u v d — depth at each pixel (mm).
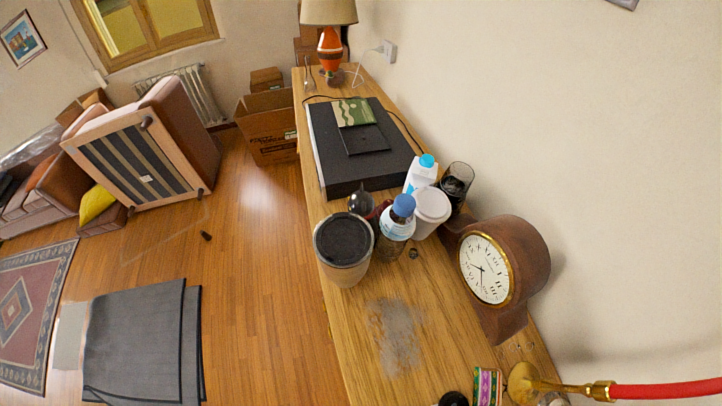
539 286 279
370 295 407
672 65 96
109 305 852
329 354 935
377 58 945
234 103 1840
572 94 236
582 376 243
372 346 347
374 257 457
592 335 239
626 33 132
